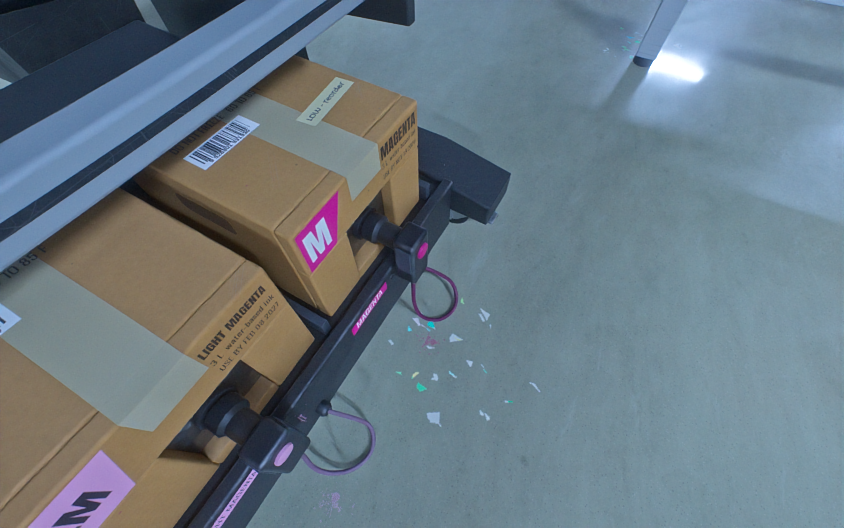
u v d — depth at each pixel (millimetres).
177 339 253
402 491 451
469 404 502
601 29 981
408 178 454
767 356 539
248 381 364
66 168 219
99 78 478
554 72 885
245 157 341
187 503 332
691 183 708
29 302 266
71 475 215
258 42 291
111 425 226
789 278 605
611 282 599
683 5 779
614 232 649
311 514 439
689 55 921
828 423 495
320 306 417
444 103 823
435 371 525
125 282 275
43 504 208
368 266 462
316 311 436
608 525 436
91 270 280
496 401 505
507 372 525
